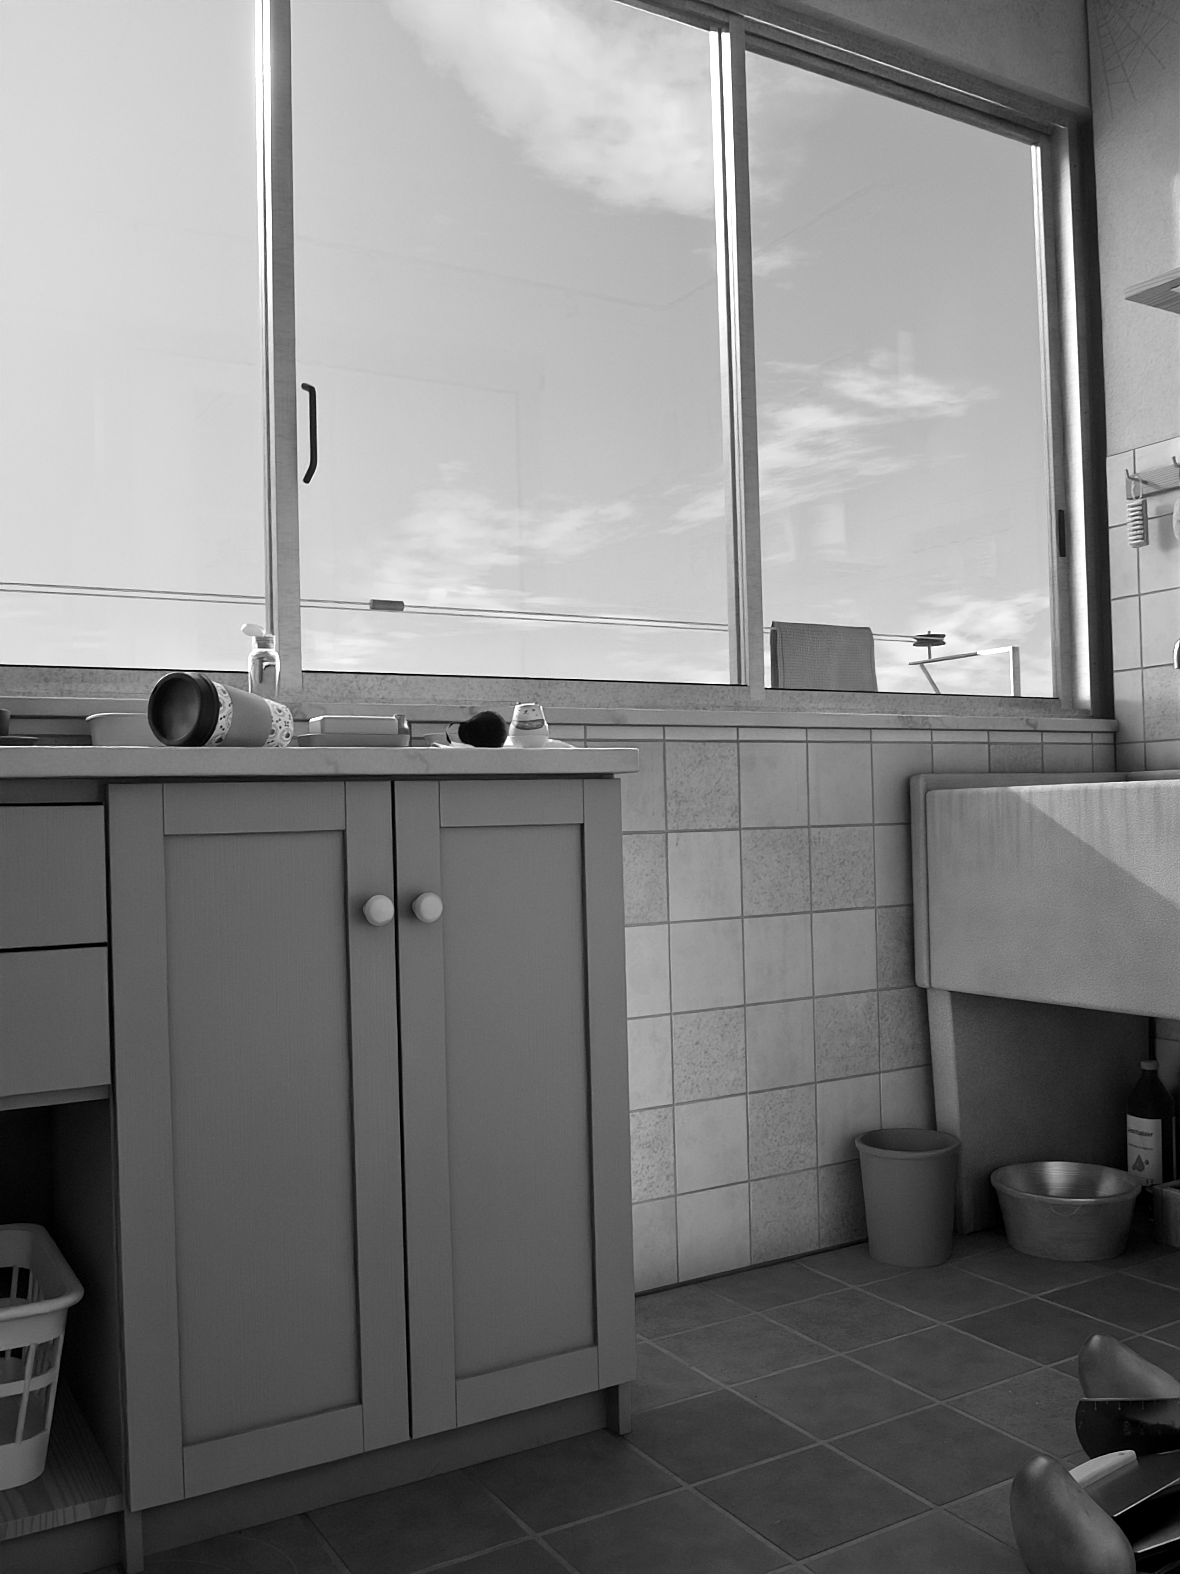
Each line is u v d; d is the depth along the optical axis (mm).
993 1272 2265
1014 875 2288
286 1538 1468
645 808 2233
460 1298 1583
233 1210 1451
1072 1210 2287
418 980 1557
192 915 1436
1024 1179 2509
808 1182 2389
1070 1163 2512
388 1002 1538
